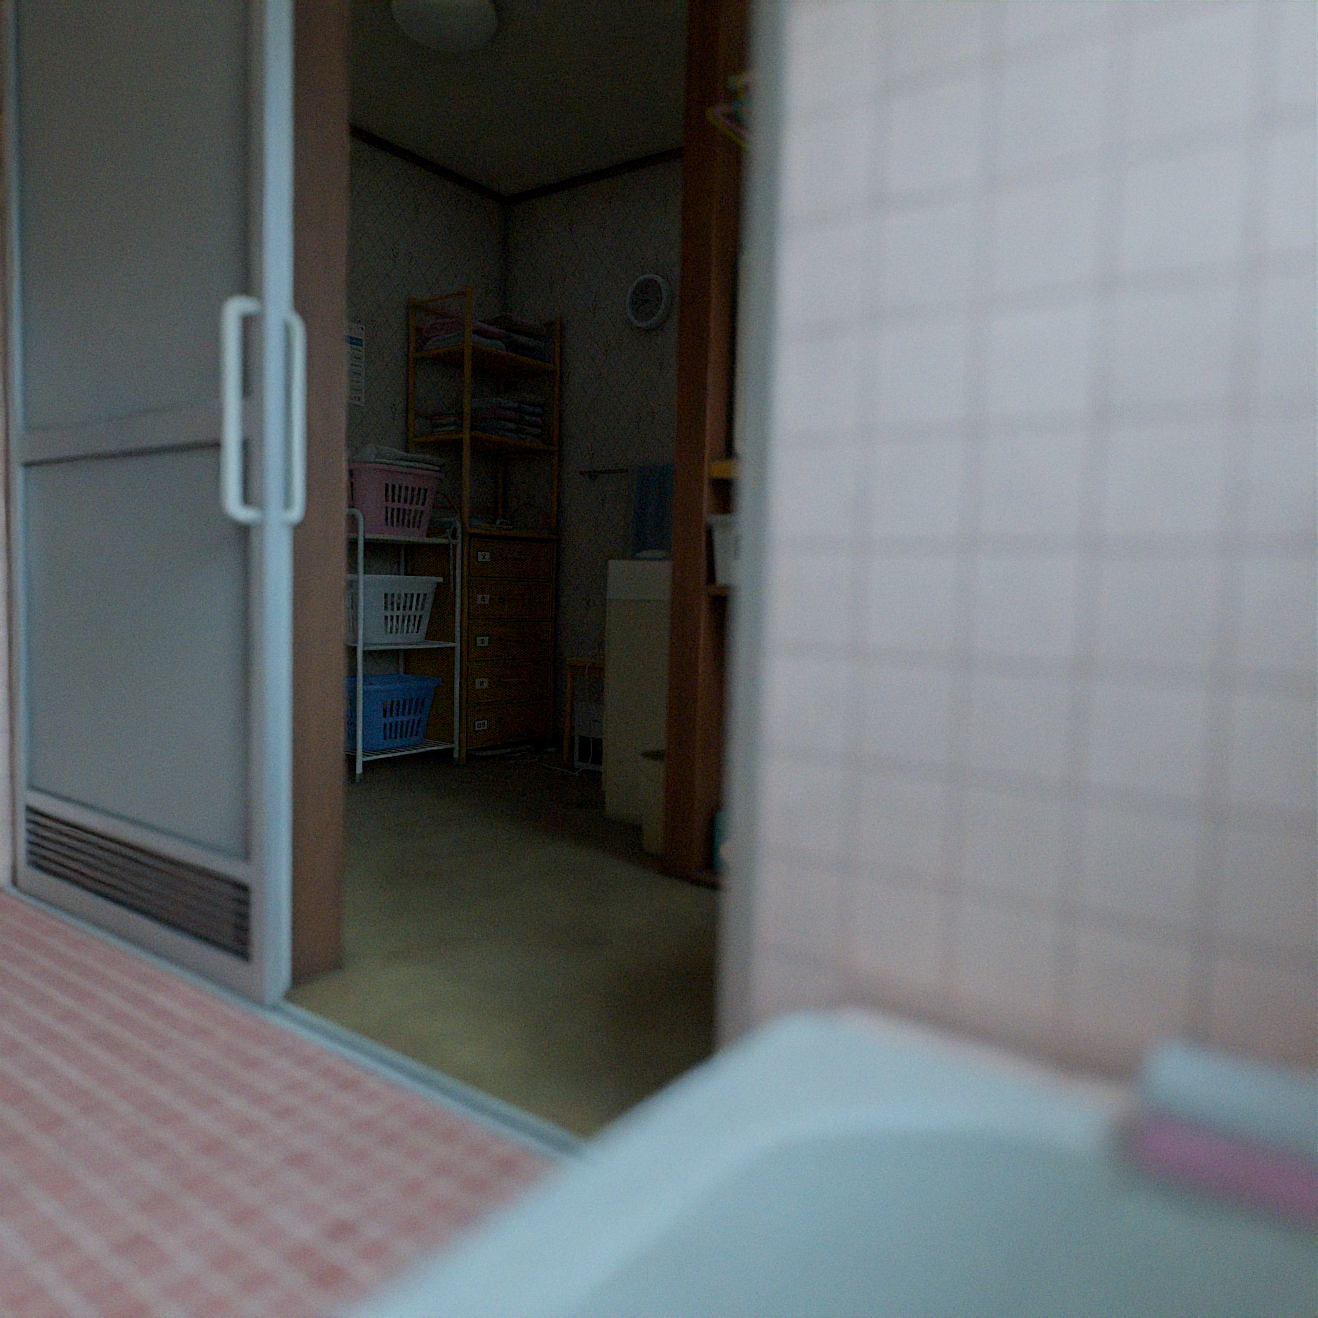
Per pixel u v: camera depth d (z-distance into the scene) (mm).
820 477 936
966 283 847
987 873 857
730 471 2268
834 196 916
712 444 2307
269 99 1495
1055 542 813
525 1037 1536
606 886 2311
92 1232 1056
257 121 1510
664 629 2813
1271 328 718
